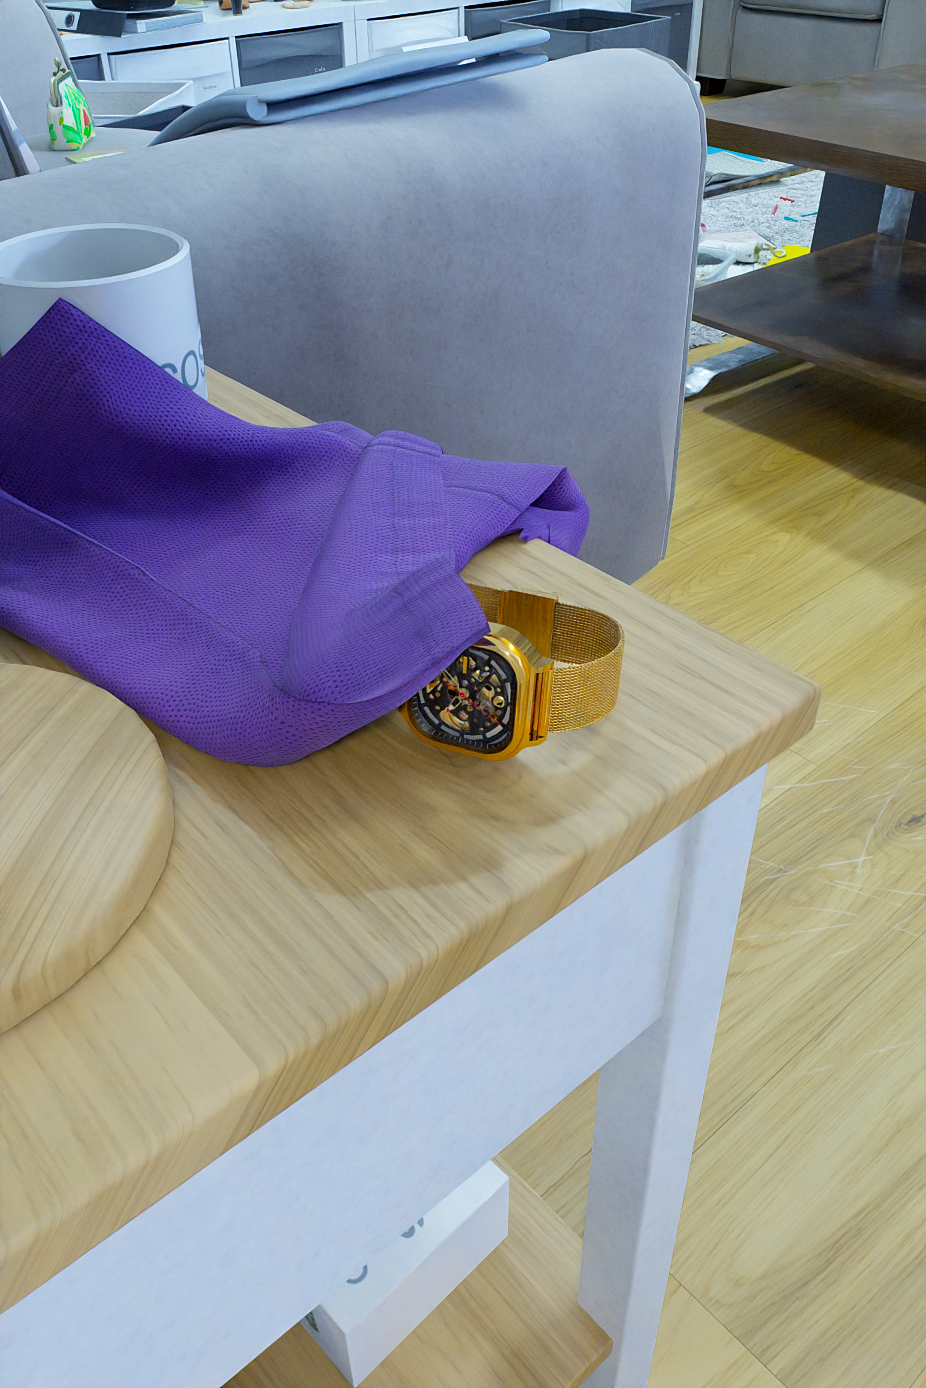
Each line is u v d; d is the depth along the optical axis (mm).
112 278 414
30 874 285
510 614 381
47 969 269
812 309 1819
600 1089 510
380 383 869
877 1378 723
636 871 373
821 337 1720
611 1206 550
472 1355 610
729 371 2041
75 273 477
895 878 1062
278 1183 312
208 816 329
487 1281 641
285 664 365
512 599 378
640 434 1214
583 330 1056
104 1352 292
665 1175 524
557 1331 619
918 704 1269
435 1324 623
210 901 303
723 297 1871
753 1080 895
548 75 1005
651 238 1088
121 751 325
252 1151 296
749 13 3800
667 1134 500
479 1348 613
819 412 1895
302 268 774
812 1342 741
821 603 1435
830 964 984
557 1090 410
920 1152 845
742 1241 794
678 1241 795
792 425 1856
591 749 350
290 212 766
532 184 930
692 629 401
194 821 328
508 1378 601
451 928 295
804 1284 770
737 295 1877
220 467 459
